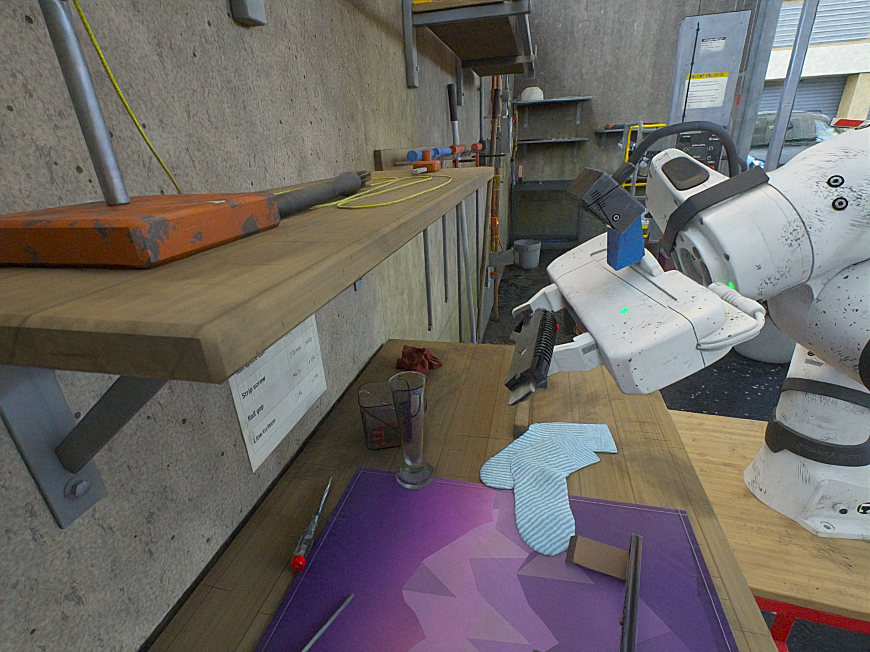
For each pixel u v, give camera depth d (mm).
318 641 412
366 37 873
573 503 552
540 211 5358
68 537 349
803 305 330
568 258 415
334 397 810
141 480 413
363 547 507
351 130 826
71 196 339
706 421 912
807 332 329
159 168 416
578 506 548
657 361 252
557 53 4678
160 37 410
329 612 437
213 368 128
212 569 492
